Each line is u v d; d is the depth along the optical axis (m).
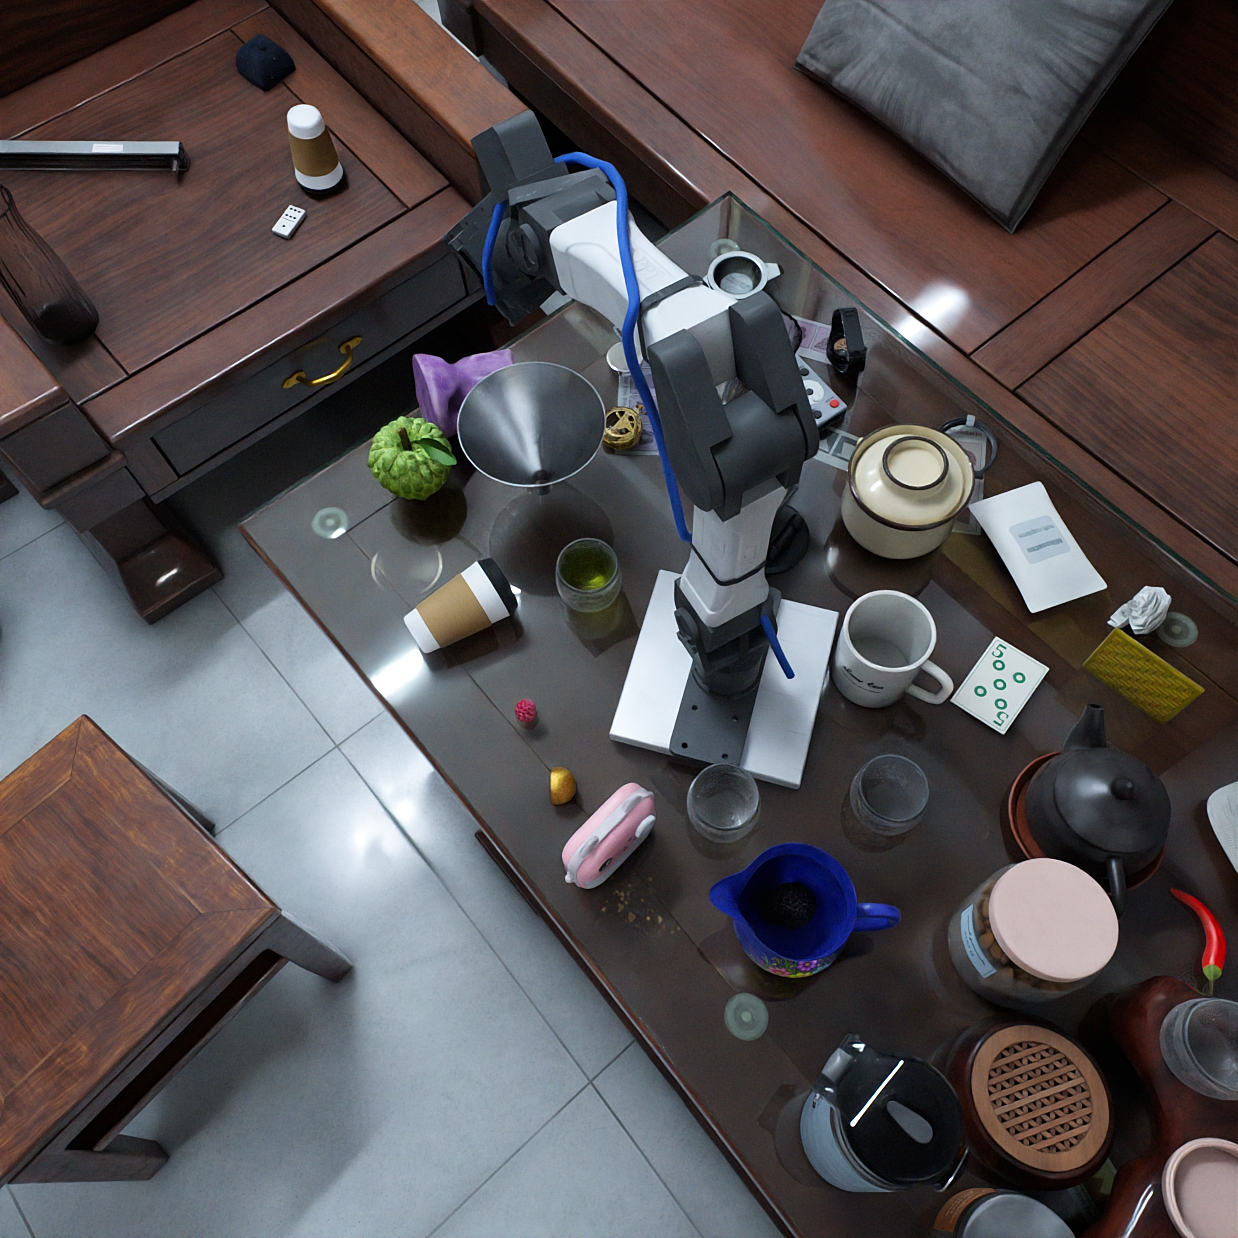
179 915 1.260
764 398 0.801
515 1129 1.520
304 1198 1.497
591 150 1.875
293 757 1.744
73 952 1.249
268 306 1.616
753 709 1.140
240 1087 1.554
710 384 0.772
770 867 1.049
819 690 1.147
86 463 1.523
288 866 1.674
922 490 1.135
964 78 1.540
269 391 1.657
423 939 1.623
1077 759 1.040
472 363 1.268
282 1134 1.528
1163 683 1.091
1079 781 1.024
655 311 0.802
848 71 1.669
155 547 1.798
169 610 1.845
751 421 0.798
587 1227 1.472
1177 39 1.600
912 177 1.682
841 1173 0.859
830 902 1.046
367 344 1.722
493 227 1.014
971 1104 0.941
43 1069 1.202
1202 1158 0.918
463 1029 1.572
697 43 1.809
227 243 1.665
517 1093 1.537
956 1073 0.961
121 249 1.663
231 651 1.822
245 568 1.885
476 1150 1.511
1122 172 1.669
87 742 1.348
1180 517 1.433
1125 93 1.699
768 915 1.038
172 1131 1.536
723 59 1.793
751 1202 1.478
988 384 1.526
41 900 1.273
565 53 1.808
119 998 1.227
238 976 1.386
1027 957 0.915
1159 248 1.609
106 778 1.329
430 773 1.726
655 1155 1.502
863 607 1.111
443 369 1.247
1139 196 1.649
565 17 1.845
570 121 1.875
